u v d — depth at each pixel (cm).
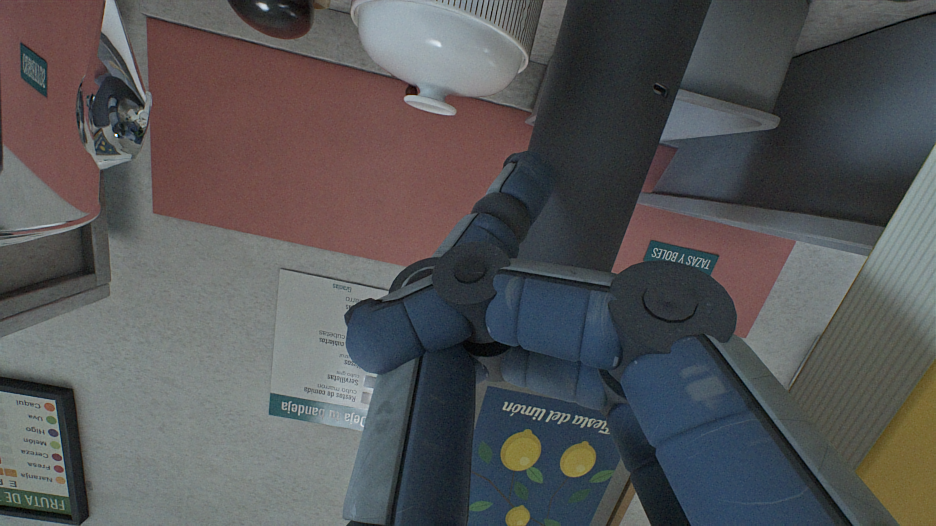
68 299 44.4
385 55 21.3
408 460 5.6
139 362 60.9
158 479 68.7
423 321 6.4
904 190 20.4
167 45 46.2
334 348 60.1
